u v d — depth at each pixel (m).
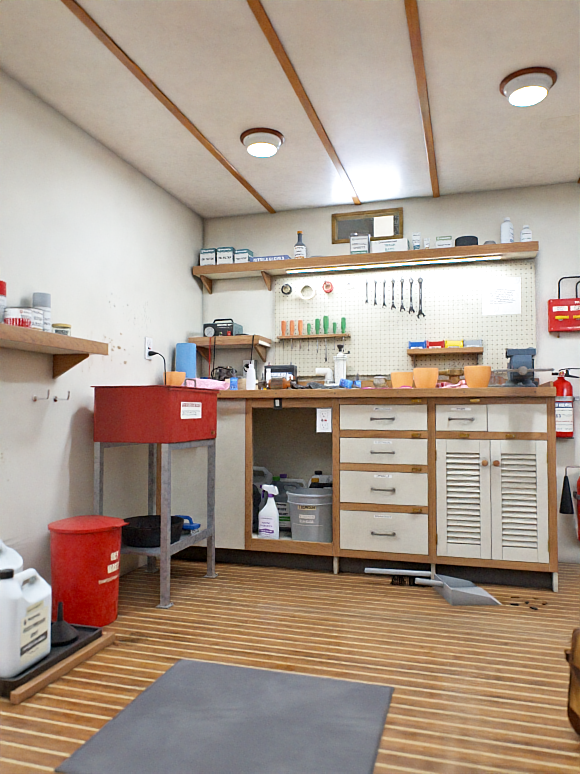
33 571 1.805
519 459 2.641
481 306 3.240
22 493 2.204
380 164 2.931
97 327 2.666
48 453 2.344
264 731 1.453
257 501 3.268
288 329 3.550
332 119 2.479
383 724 1.485
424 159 2.872
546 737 1.433
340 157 2.851
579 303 3.068
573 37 1.933
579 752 1.370
